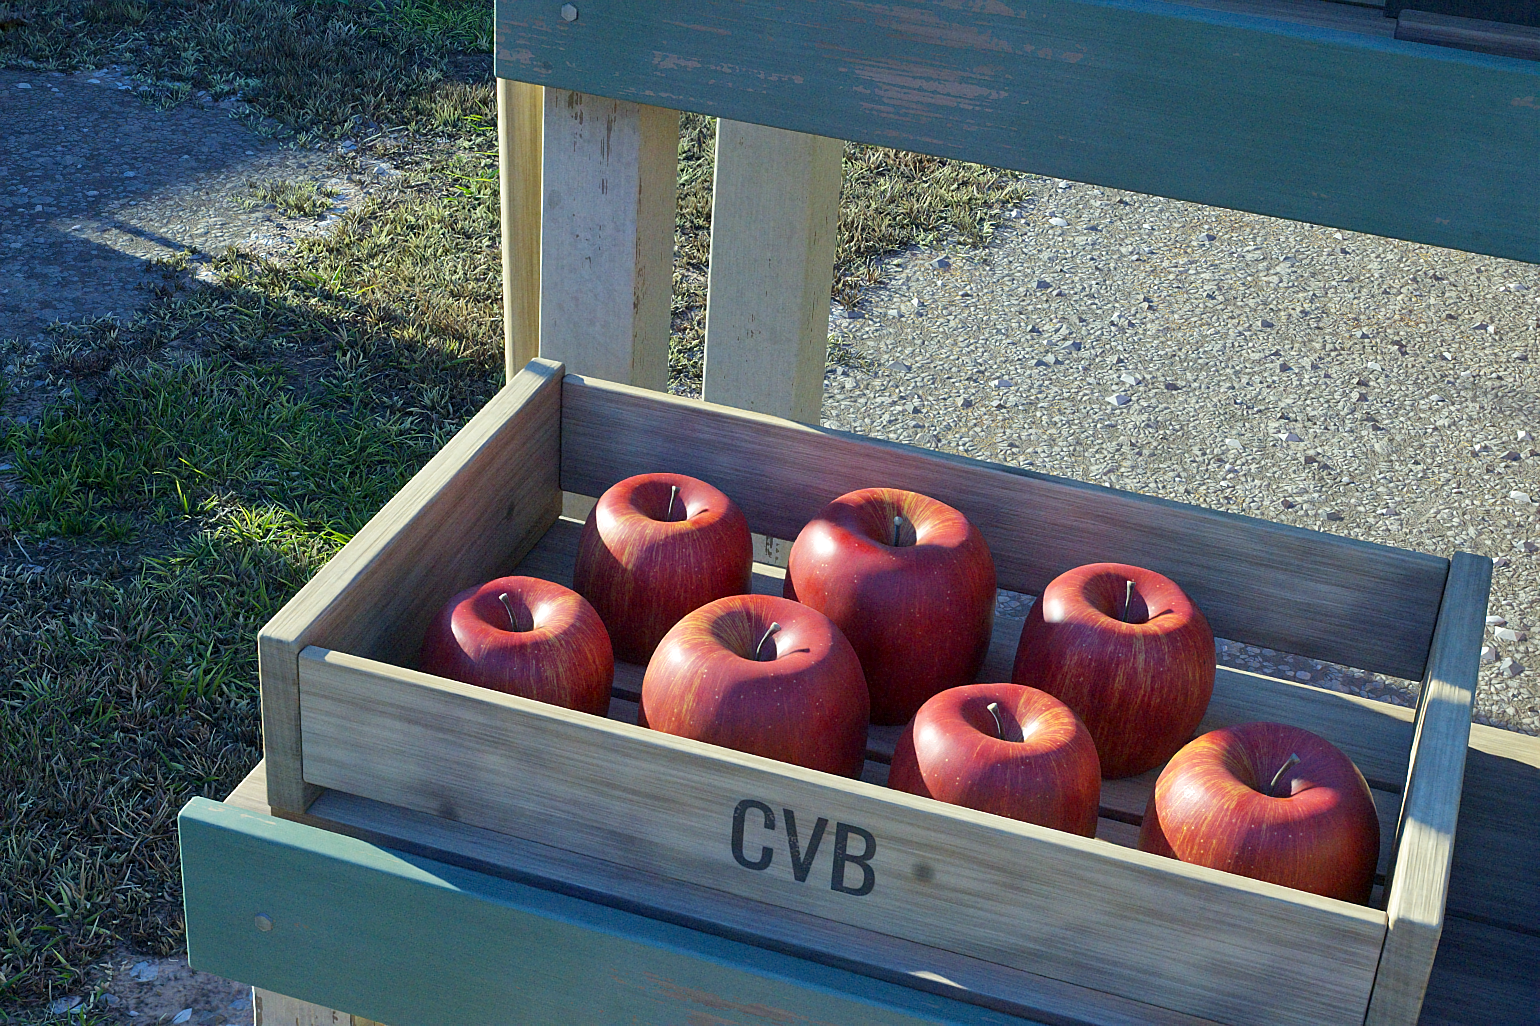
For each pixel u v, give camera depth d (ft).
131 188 9.729
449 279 9.048
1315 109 2.551
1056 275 9.556
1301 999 2.207
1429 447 8.454
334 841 2.449
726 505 2.775
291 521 7.490
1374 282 9.696
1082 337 9.066
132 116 10.416
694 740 2.323
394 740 2.419
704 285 9.255
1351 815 2.307
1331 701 2.828
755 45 2.724
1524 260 2.555
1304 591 2.779
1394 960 2.155
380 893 2.431
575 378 2.976
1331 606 2.777
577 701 2.523
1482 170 2.524
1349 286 9.644
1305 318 9.346
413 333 8.678
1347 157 2.564
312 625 2.435
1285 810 2.290
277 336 8.625
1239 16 2.557
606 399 2.966
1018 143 2.677
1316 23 2.703
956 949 2.311
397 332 8.726
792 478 2.932
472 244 9.428
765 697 2.409
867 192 10.089
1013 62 2.635
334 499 7.608
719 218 3.740
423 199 9.825
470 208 9.735
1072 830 2.382
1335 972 2.181
